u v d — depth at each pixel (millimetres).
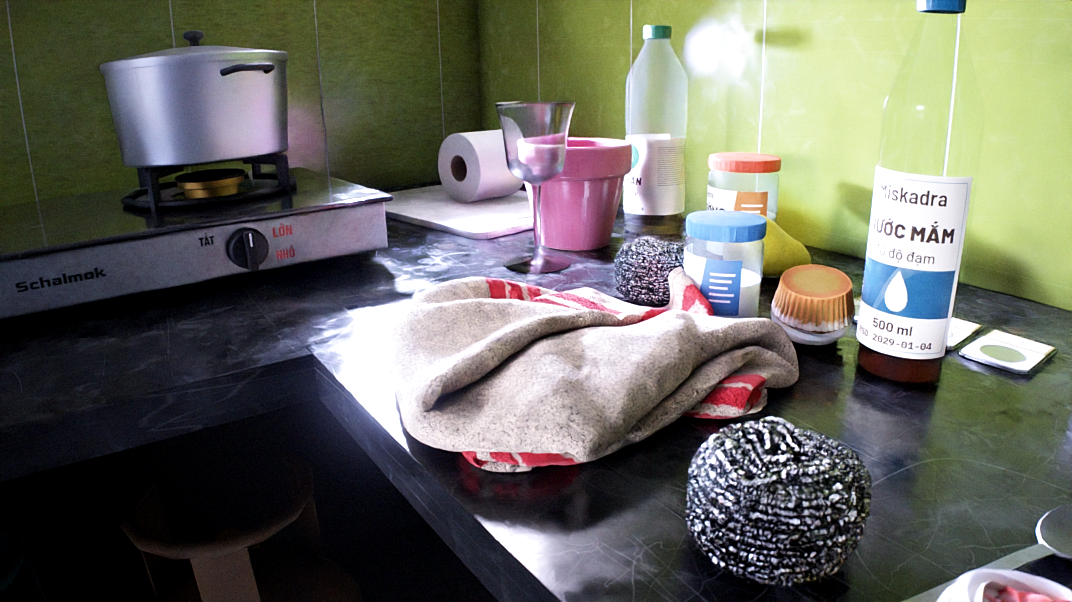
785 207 849
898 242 429
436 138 1374
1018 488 328
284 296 677
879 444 381
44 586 1125
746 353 437
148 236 618
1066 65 543
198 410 491
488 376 401
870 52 708
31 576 696
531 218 961
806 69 781
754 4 820
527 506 339
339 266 780
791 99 808
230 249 665
